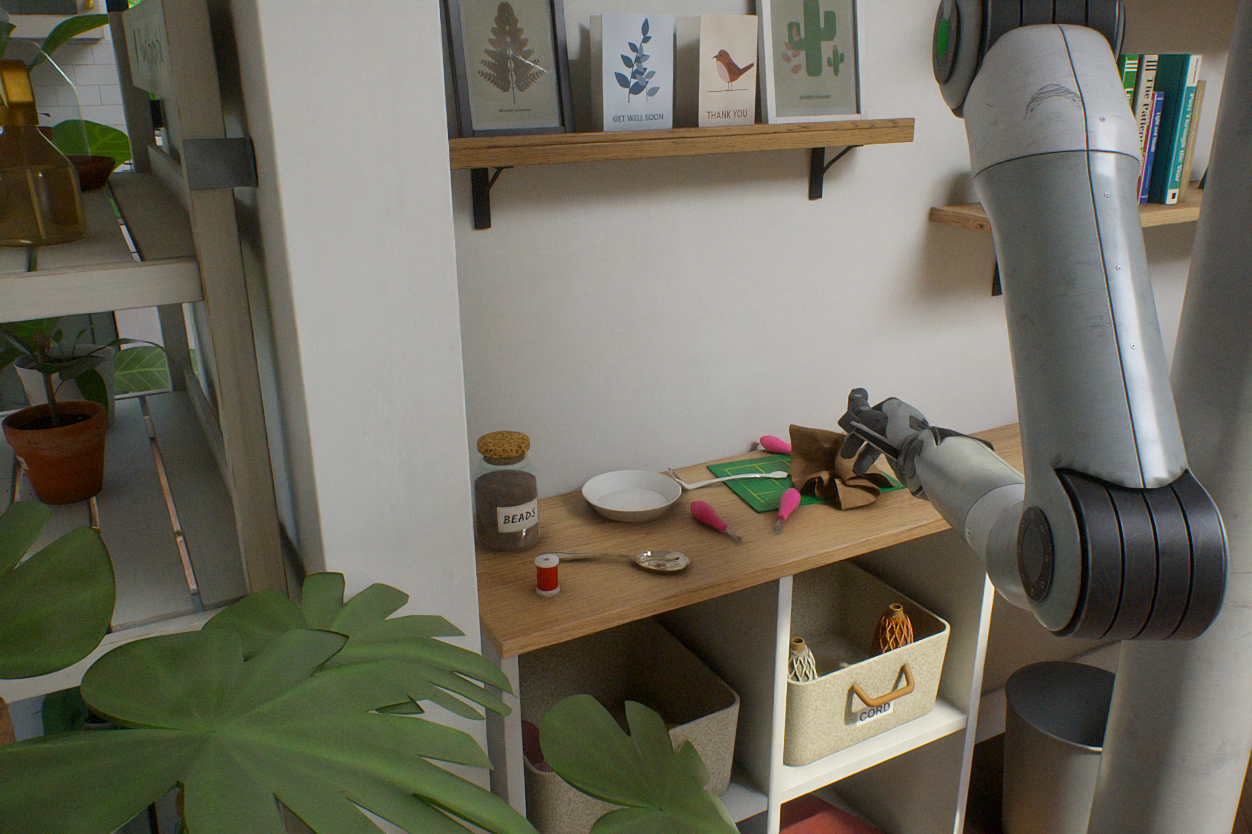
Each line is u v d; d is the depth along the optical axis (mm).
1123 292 644
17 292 811
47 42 1675
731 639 1426
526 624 1141
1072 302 647
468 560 958
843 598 1755
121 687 628
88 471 1210
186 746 566
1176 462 607
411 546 925
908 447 1032
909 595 1653
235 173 851
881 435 1134
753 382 1610
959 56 769
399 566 925
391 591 894
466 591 967
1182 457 614
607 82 1247
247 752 578
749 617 1373
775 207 1531
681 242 1470
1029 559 633
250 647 772
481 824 614
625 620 1180
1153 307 656
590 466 1509
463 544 950
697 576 1243
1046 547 606
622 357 1480
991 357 1860
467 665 849
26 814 467
